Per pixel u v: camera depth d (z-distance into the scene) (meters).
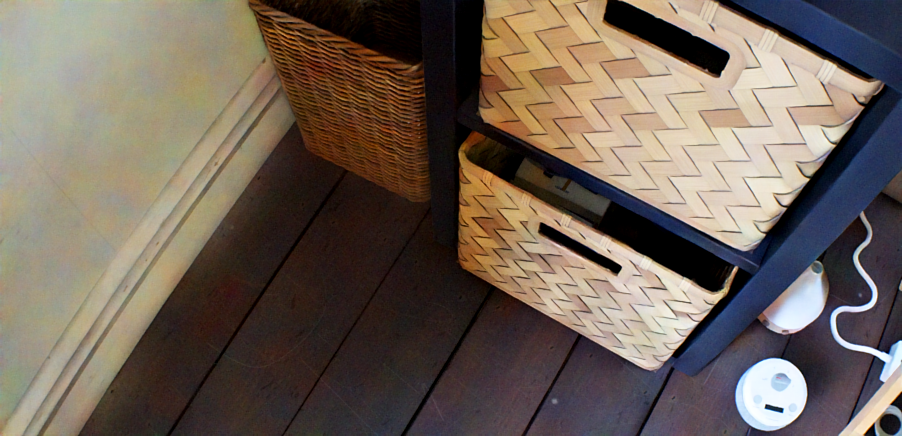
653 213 0.869
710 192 0.785
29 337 0.975
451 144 0.973
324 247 1.277
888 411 1.157
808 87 0.592
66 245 0.971
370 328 1.229
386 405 1.185
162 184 1.120
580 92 0.763
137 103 0.976
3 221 0.835
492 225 1.034
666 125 0.736
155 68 0.976
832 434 1.160
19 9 0.711
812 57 0.564
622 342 1.126
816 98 0.597
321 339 1.222
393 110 1.056
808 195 0.754
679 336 1.007
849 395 1.183
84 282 1.045
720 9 0.578
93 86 0.881
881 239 1.282
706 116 0.692
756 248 0.848
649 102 0.721
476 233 1.086
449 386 1.196
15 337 0.945
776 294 0.859
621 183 0.860
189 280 1.256
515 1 0.698
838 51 0.533
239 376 1.199
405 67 0.950
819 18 0.519
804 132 0.637
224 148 1.196
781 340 1.219
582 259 0.973
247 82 1.193
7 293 0.895
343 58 1.001
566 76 0.754
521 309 1.240
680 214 0.848
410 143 1.128
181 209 1.160
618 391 1.192
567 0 0.662
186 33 0.999
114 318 1.127
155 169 1.086
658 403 1.184
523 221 0.975
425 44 0.819
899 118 0.548
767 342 1.218
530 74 0.781
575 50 0.713
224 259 1.269
